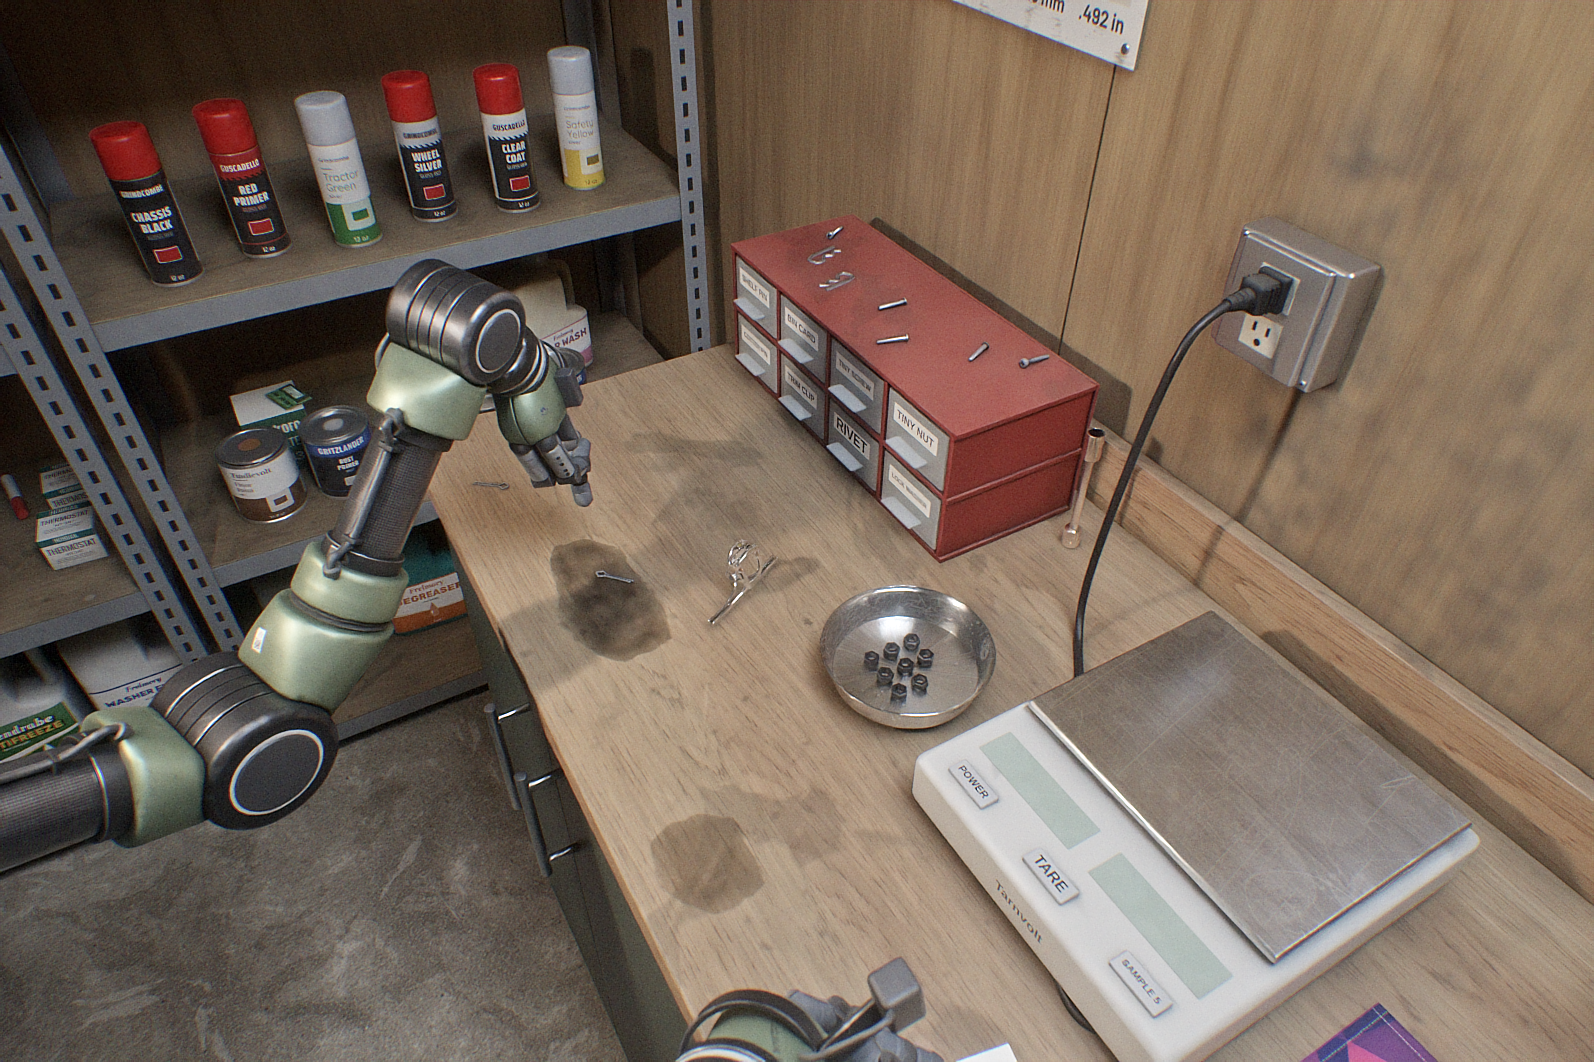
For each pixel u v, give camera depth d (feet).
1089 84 3.097
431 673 6.533
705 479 3.700
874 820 2.640
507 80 4.780
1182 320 3.080
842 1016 1.613
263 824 2.460
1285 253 2.552
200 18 5.132
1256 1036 2.238
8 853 2.041
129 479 5.770
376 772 6.357
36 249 4.066
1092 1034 2.239
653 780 2.729
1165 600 3.248
